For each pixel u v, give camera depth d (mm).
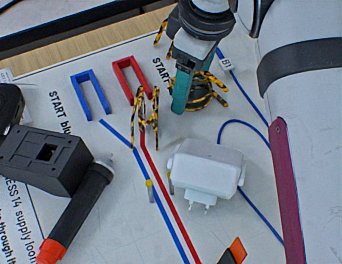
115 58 884
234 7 344
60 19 971
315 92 307
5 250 722
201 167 679
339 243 292
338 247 292
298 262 304
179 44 697
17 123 817
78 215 717
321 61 307
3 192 767
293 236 308
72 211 718
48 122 825
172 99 838
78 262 710
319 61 307
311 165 302
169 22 717
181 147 712
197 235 723
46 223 740
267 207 739
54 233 703
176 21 710
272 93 324
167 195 754
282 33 316
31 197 761
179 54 715
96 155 792
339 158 300
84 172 755
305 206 302
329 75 308
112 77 864
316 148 302
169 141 799
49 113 833
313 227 298
